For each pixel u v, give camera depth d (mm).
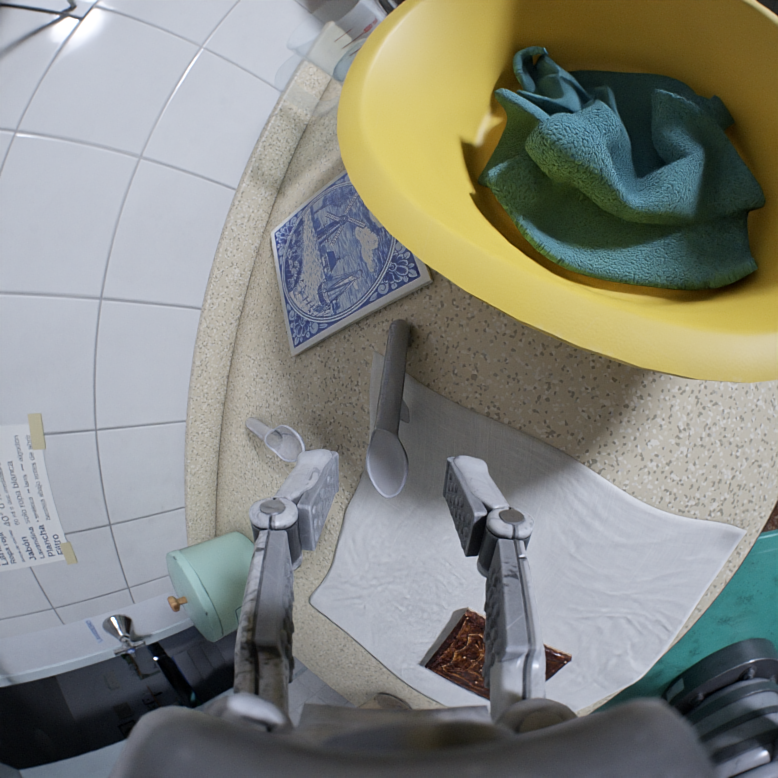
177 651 1536
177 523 386
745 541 99
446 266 100
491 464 200
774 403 94
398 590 242
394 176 113
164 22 101
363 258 243
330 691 1089
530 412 187
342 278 255
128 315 252
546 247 153
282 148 286
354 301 249
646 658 125
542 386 182
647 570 139
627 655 135
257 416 333
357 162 118
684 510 130
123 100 134
